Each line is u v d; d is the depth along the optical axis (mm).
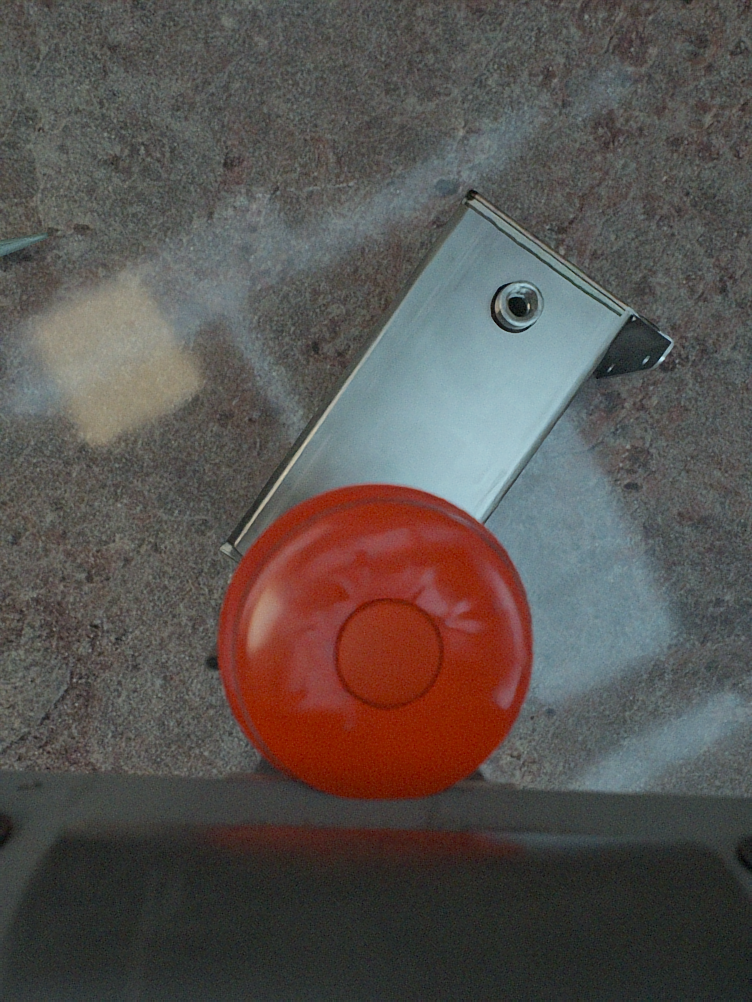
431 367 463
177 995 65
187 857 76
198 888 72
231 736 594
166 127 554
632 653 604
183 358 569
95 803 102
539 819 105
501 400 467
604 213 574
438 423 466
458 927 71
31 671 583
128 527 577
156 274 563
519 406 467
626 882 77
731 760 615
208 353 569
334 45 555
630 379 586
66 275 560
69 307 562
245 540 466
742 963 70
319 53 555
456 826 103
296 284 568
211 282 565
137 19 547
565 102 566
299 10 552
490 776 607
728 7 566
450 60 560
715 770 616
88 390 567
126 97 551
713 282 583
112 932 68
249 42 552
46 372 565
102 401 569
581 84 566
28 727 586
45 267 559
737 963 70
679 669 607
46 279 559
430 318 460
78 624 582
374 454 466
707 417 591
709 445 593
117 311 564
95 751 590
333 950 69
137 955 67
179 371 569
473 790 109
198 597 584
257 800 105
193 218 561
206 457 576
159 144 555
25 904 70
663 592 601
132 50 549
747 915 74
